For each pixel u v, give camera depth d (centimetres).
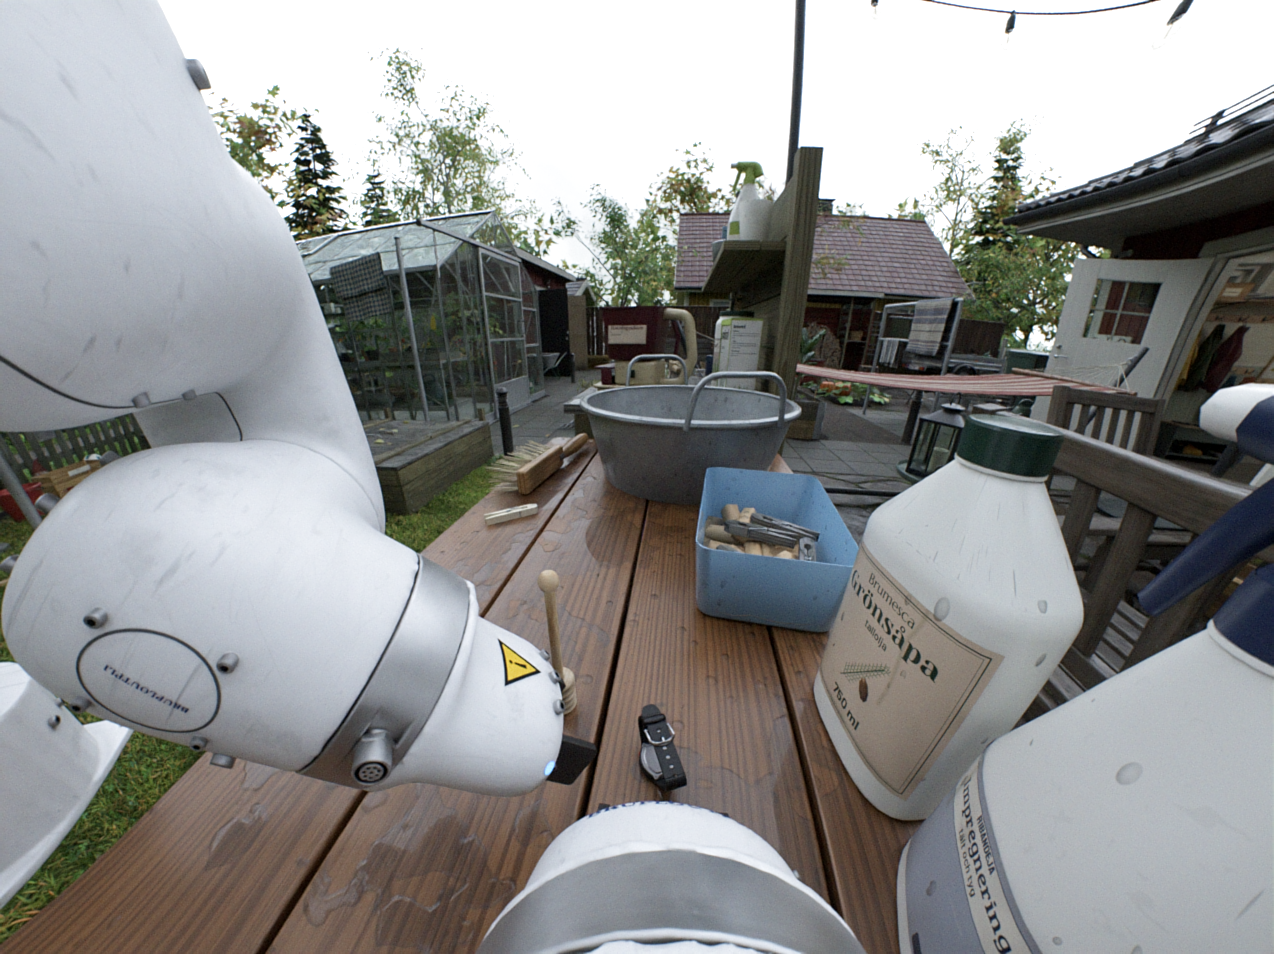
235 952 12.1
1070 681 61.8
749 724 23.5
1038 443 12.2
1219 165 191.3
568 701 23.9
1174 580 8.1
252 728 7.9
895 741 16.7
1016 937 8.0
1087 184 298.8
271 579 8.1
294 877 15.1
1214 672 6.1
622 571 39.4
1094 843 7.2
